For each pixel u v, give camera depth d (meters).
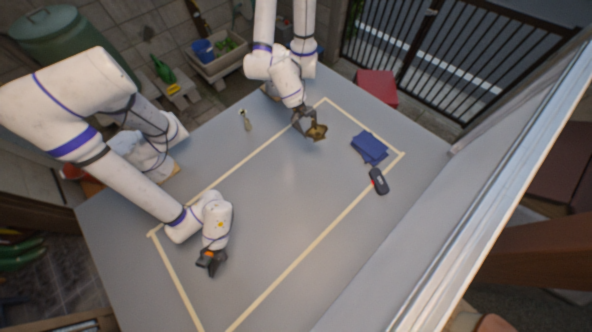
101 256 1.017
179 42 2.333
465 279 0.333
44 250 1.708
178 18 2.179
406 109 2.310
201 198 0.891
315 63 1.240
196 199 1.139
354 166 1.198
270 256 0.989
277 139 1.308
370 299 0.588
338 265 0.960
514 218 1.067
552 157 1.264
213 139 1.327
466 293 1.486
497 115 0.934
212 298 0.917
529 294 1.092
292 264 0.969
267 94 1.485
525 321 1.400
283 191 1.142
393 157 1.217
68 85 0.454
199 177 1.202
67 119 0.485
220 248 0.812
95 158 0.550
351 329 0.539
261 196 1.133
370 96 1.452
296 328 0.856
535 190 1.168
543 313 1.417
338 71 2.648
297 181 1.167
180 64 2.494
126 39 1.994
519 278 0.488
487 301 1.460
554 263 0.396
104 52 0.484
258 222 1.067
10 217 1.241
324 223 1.052
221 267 0.974
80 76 0.460
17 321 1.508
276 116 1.398
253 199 1.127
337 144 1.274
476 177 0.640
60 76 0.448
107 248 1.034
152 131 0.840
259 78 0.902
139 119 0.691
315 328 0.815
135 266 0.990
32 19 1.370
